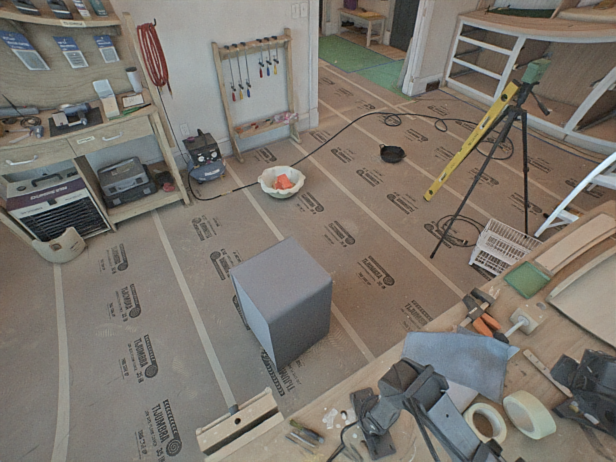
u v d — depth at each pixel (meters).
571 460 0.899
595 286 1.244
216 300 2.249
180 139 3.133
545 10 3.781
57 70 2.224
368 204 2.916
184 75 2.791
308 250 2.549
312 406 0.989
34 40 2.116
